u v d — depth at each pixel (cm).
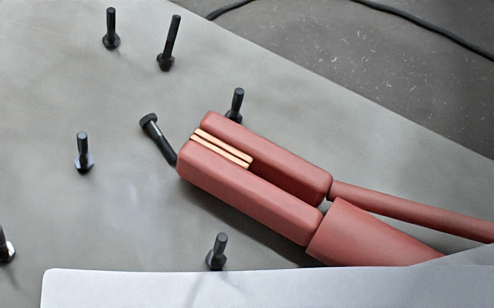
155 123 42.1
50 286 37.0
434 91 149.5
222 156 38.9
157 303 36.9
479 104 147.7
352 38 157.3
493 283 33.2
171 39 44.3
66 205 40.1
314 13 161.2
